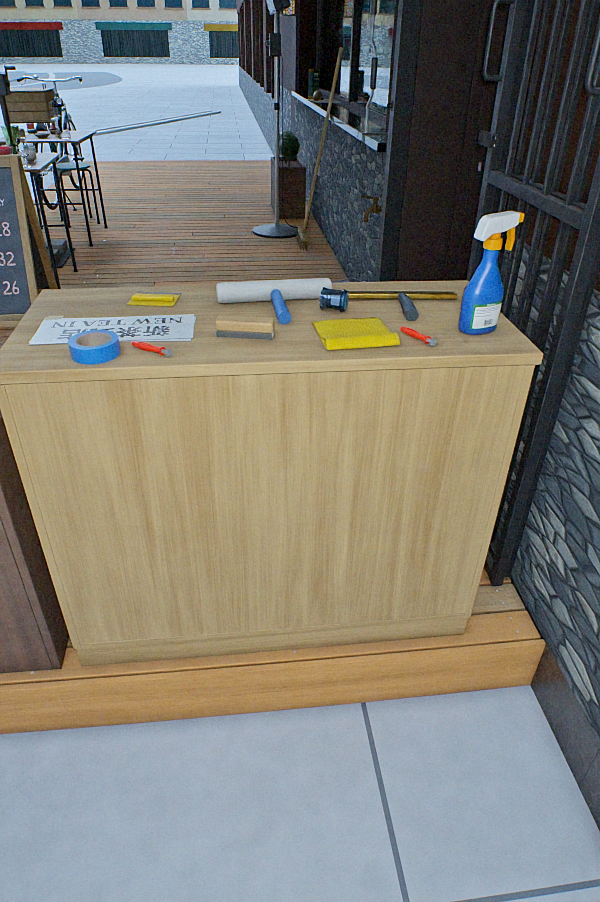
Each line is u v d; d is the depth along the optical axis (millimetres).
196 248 4451
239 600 1395
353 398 1129
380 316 1256
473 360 1112
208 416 1114
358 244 3577
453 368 1118
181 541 1274
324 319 1236
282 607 1425
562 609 1463
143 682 1445
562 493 1440
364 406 1141
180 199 5845
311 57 6093
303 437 1164
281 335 1164
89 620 1375
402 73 2331
